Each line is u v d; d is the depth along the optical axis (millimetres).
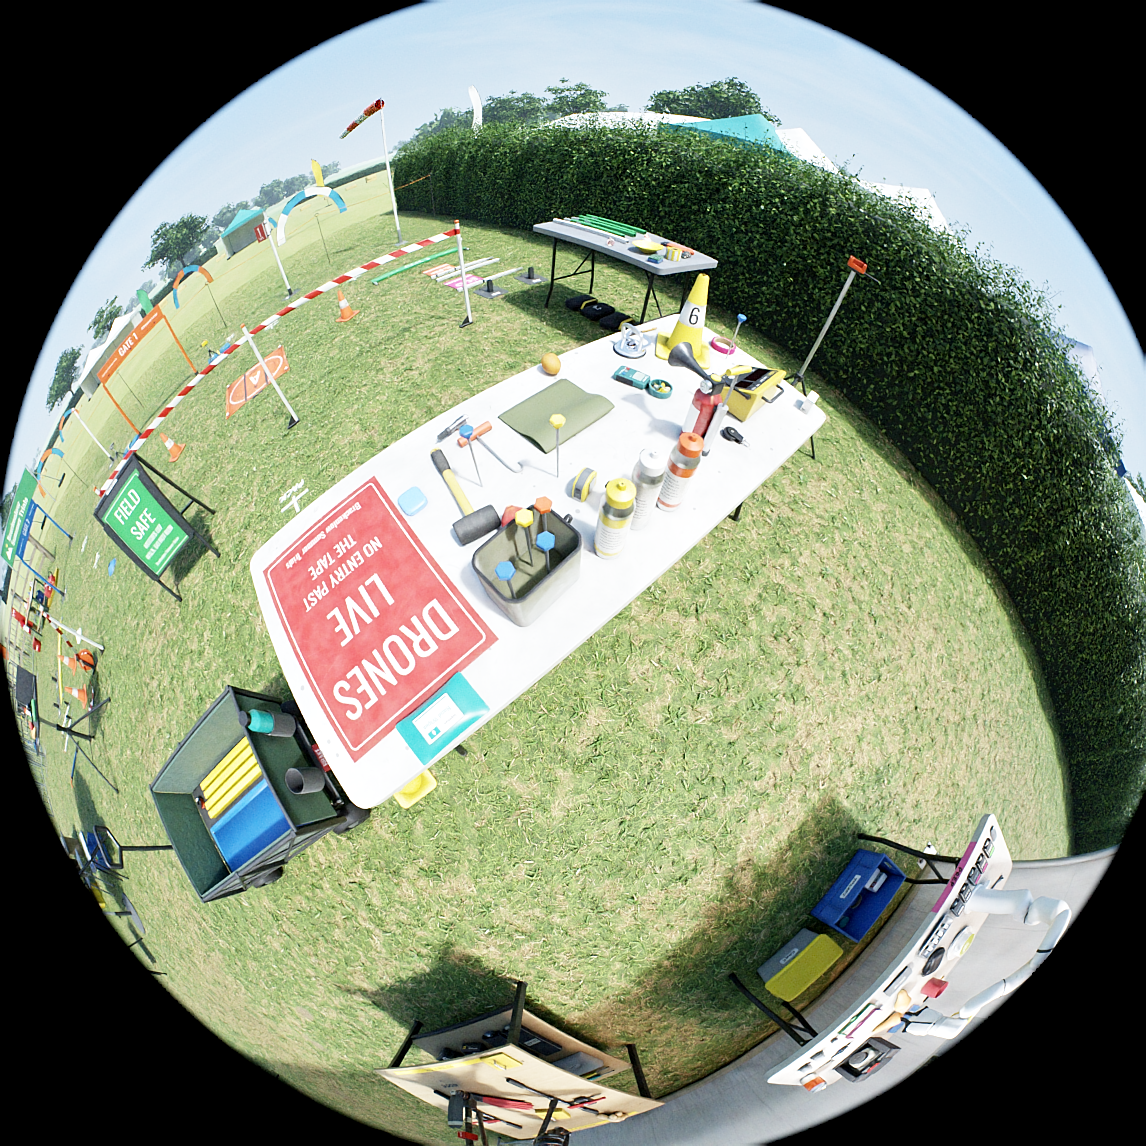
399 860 1062
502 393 1022
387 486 867
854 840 1158
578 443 954
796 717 1409
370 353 2233
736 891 1089
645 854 1164
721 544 1723
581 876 1102
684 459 717
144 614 1249
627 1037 711
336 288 2910
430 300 2589
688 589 1610
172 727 1029
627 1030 737
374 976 748
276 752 831
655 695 1427
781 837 1189
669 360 846
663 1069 557
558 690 1411
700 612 1567
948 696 1454
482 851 1127
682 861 1153
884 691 1455
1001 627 1673
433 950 890
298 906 839
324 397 2008
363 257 3390
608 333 2369
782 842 1167
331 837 1048
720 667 1486
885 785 1261
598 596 789
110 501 679
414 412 1959
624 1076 529
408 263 3088
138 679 1066
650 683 1445
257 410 1993
